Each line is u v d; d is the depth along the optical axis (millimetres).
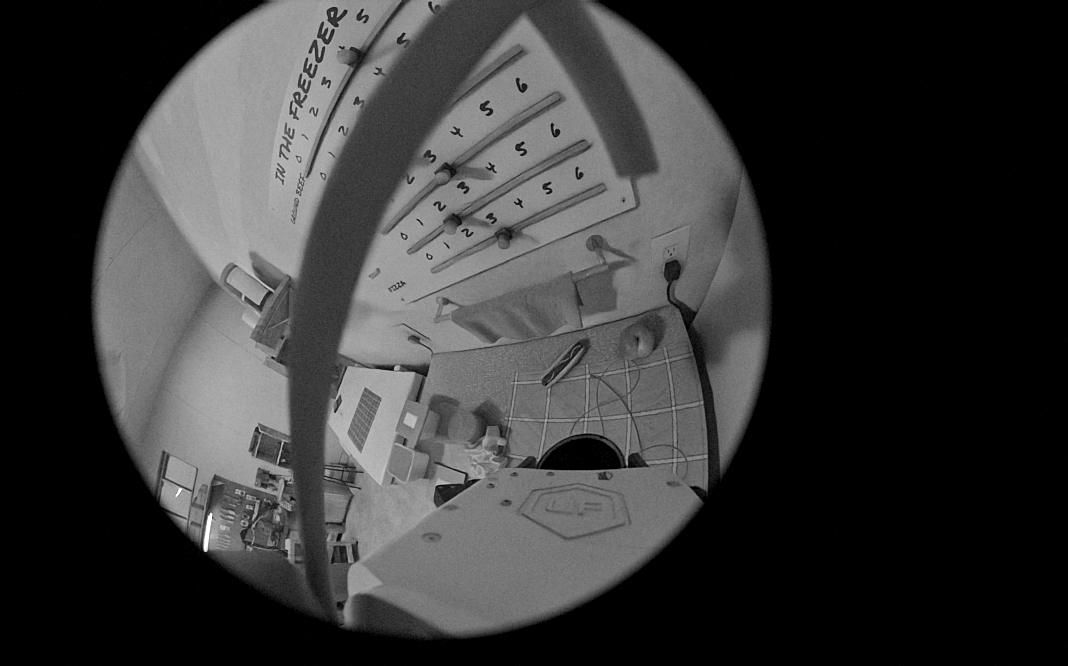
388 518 1189
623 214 179
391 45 86
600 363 344
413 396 848
